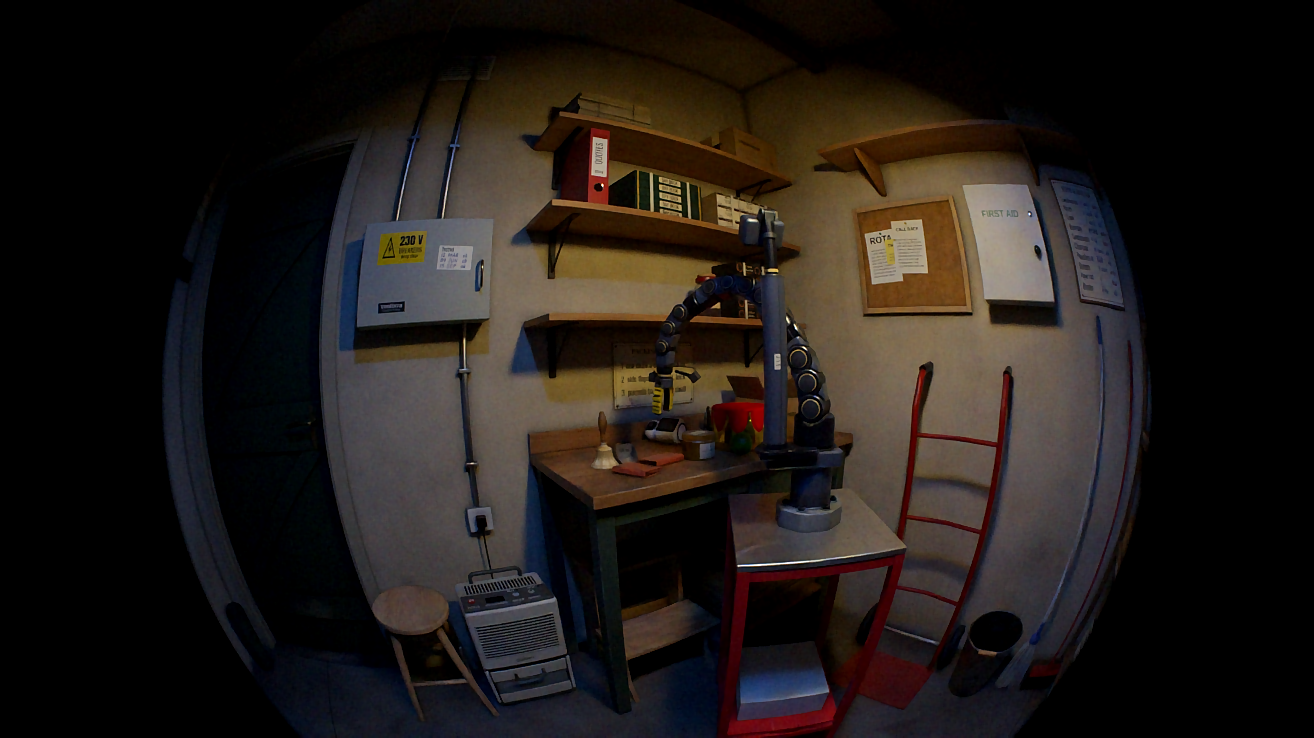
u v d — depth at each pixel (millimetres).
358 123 857
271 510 863
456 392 1242
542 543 1429
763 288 856
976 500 1080
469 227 1099
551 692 1120
